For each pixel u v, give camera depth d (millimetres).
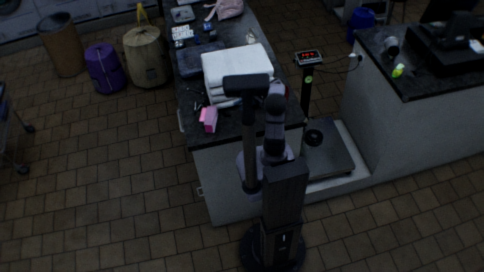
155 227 2728
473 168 2922
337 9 4382
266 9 4599
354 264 2473
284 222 1868
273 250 2117
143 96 3654
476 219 2613
